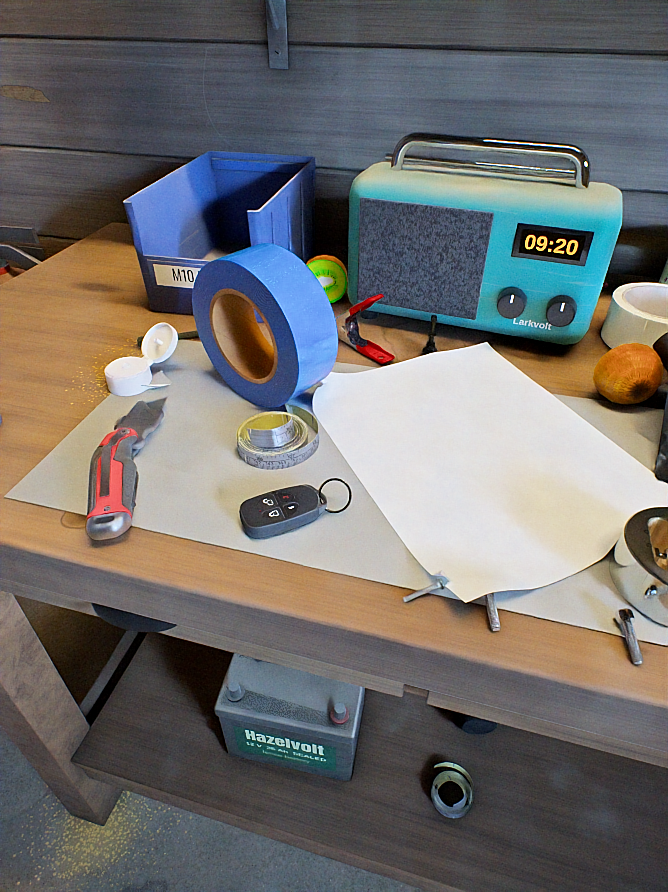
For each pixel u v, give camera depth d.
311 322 0.450
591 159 0.697
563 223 0.511
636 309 0.574
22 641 0.733
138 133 0.828
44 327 0.641
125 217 0.917
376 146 0.753
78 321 0.653
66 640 1.318
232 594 0.363
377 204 0.560
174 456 0.466
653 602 0.340
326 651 0.368
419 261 0.579
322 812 0.829
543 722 0.452
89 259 0.797
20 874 0.973
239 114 0.775
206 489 0.436
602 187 0.527
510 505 0.422
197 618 0.387
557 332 0.571
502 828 0.813
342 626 0.347
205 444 0.478
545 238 0.523
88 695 0.980
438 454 0.468
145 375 0.534
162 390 0.540
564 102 0.669
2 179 0.935
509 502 0.424
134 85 0.789
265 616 0.362
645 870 0.775
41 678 0.783
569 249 0.521
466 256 0.558
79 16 0.754
